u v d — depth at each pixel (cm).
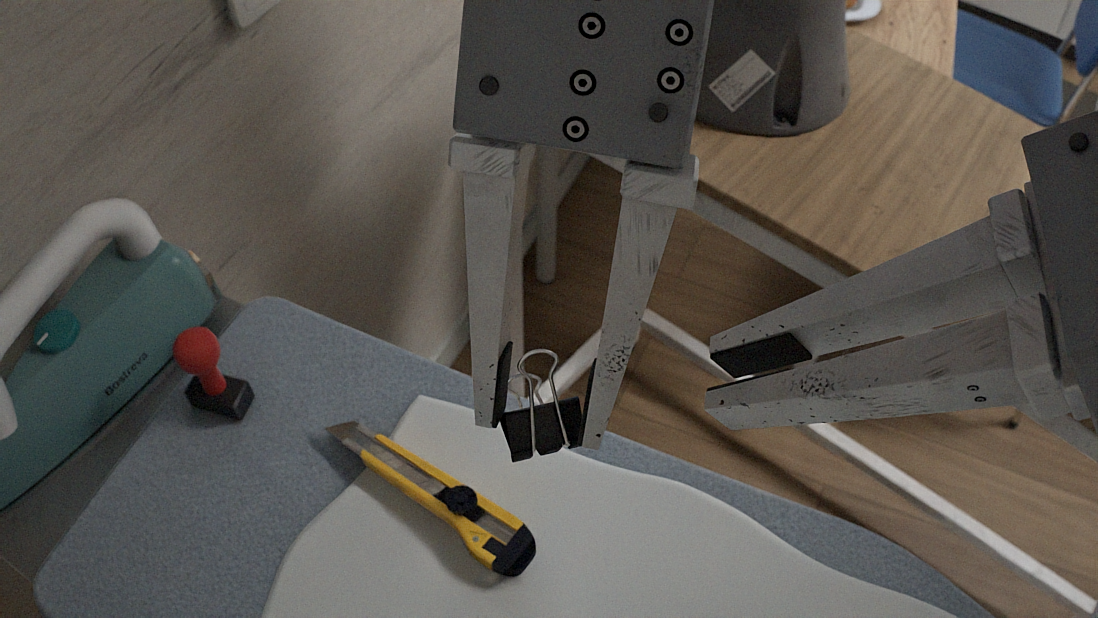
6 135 56.0
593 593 51.3
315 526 53.9
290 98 91.1
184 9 69.9
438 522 54.4
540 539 53.7
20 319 50.8
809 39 74.5
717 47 76.5
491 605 50.6
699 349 156.3
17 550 52.7
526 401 60.9
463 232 154.6
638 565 52.5
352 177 110.7
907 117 83.5
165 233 79.3
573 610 50.4
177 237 81.3
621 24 23.5
